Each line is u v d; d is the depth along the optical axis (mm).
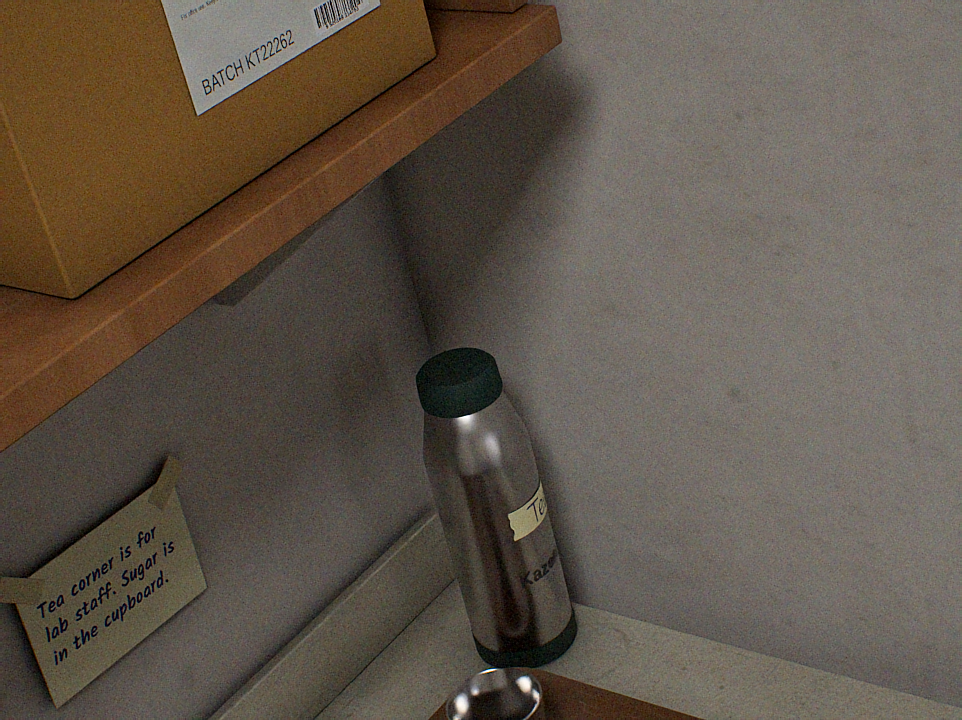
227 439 1375
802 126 1204
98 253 925
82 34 896
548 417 1506
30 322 911
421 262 1497
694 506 1460
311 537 1466
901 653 1410
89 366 889
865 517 1357
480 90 1093
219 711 1398
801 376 1320
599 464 1500
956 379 1240
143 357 1298
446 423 1367
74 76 897
